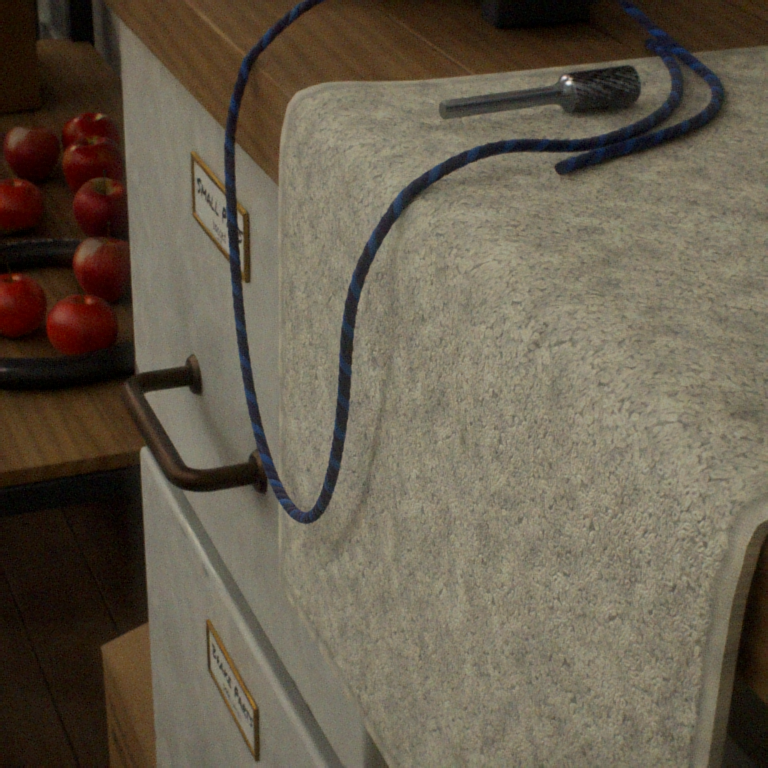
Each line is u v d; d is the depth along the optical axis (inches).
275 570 31.52
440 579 20.96
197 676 38.59
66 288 85.37
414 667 22.24
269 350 29.83
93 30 121.13
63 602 77.62
